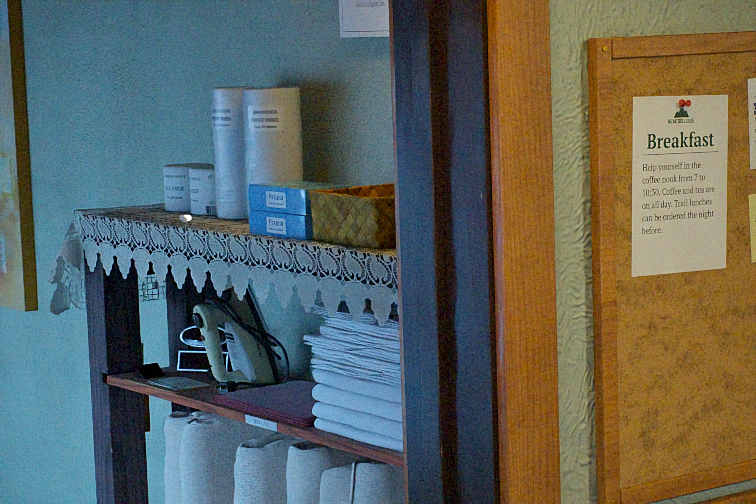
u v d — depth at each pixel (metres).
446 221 2.016
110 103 4.893
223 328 4.346
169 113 4.655
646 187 2.068
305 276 3.649
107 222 4.287
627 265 2.062
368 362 3.562
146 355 4.868
